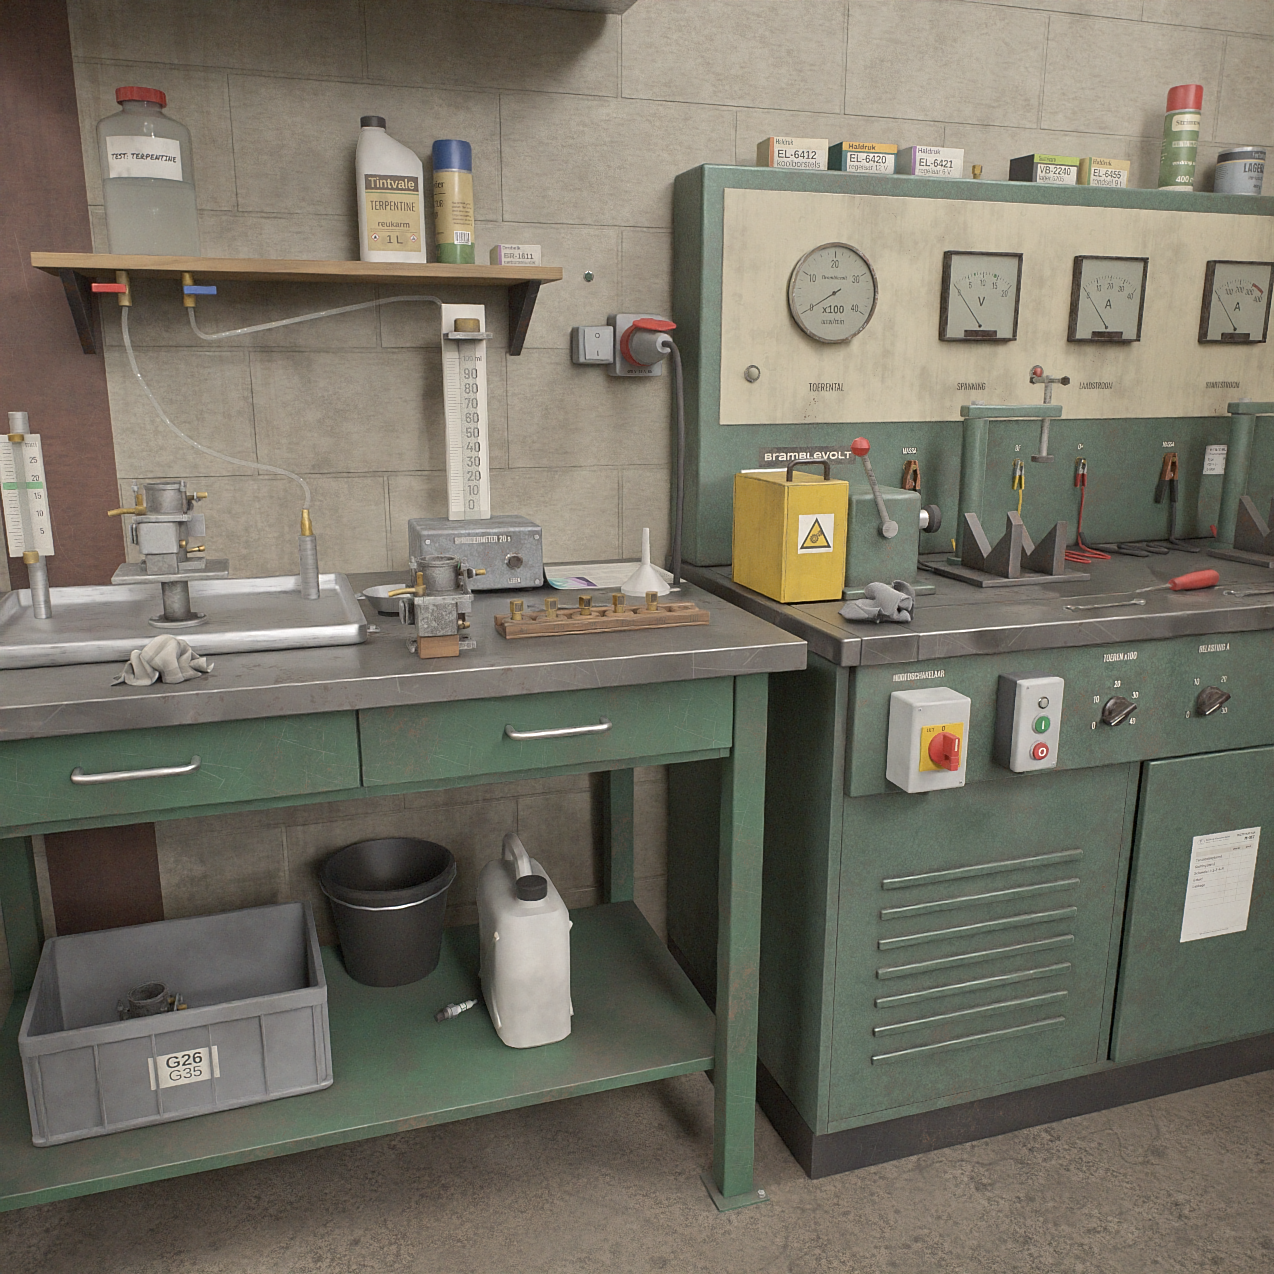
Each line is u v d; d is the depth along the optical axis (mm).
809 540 1762
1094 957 1872
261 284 1889
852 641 1555
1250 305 2320
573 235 2030
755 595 1844
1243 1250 1665
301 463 1974
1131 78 2304
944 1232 1699
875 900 1705
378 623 1643
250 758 1376
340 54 1848
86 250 1800
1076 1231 1701
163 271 1690
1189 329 2304
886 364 2111
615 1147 1882
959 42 2173
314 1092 1669
